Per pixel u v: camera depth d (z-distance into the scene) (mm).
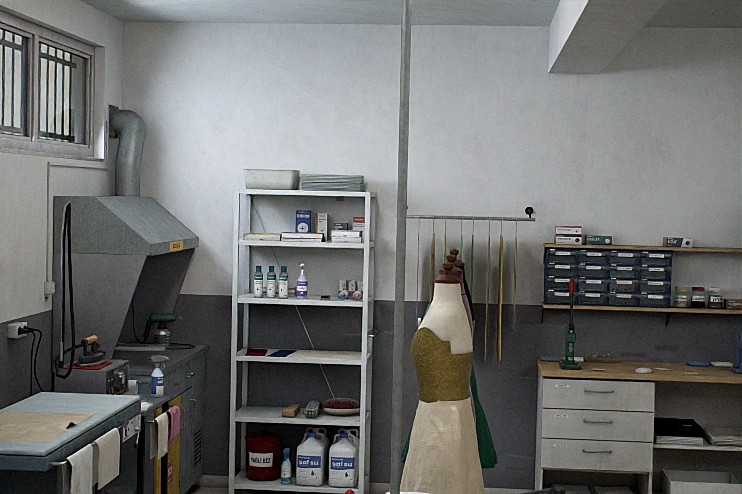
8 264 5779
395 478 2504
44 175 6226
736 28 7180
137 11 7065
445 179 7367
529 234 7335
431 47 7345
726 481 7144
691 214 7244
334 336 7465
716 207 7230
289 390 7503
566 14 5800
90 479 4667
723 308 7151
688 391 7260
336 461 7113
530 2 6413
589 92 7271
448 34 7333
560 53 6297
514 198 7335
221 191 7494
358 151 7408
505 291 7361
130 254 6332
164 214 7252
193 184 7508
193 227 7518
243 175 7478
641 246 7105
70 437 4605
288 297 7234
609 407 6797
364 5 6645
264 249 7483
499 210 7345
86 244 6351
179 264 7421
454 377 4461
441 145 7362
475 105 7334
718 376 6733
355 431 7424
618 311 7305
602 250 7112
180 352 7061
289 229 7465
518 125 7316
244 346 7475
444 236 7381
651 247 7076
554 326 7342
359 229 7328
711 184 7227
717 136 7214
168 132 7509
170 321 7307
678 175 7243
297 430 7508
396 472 2504
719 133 7212
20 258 5929
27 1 5930
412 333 7421
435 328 4425
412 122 7372
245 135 7467
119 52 7453
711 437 6863
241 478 7293
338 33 7392
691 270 7257
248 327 7482
